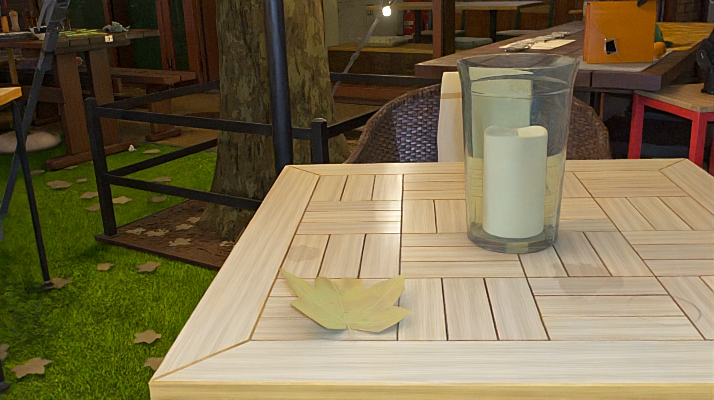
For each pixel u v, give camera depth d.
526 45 2.684
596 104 4.448
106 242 3.014
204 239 2.974
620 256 0.821
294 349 0.645
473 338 0.653
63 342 2.214
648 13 2.147
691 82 5.233
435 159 1.852
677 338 0.639
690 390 0.571
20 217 3.409
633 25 2.157
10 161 4.489
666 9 4.637
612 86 2.048
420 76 2.365
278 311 0.719
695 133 1.846
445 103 1.800
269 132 2.420
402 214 0.990
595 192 1.053
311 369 0.612
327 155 2.336
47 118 5.568
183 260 2.780
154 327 2.290
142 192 3.736
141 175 4.037
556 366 0.602
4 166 4.322
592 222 0.932
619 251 0.836
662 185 1.074
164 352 2.135
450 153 1.811
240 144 2.954
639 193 1.041
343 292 0.745
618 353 0.618
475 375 0.594
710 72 1.947
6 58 6.132
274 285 0.779
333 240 0.903
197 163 4.272
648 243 0.856
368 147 1.768
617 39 2.165
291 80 2.899
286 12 2.831
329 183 1.146
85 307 2.446
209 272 2.699
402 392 0.589
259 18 2.799
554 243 0.867
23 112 4.723
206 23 6.696
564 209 0.985
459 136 1.798
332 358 0.628
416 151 1.847
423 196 1.063
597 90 2.333
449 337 0.657
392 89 5.753
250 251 0.876
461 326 0.676
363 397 0.592
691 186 1.064
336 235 0.919
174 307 2.416
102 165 2.952
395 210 1.008
